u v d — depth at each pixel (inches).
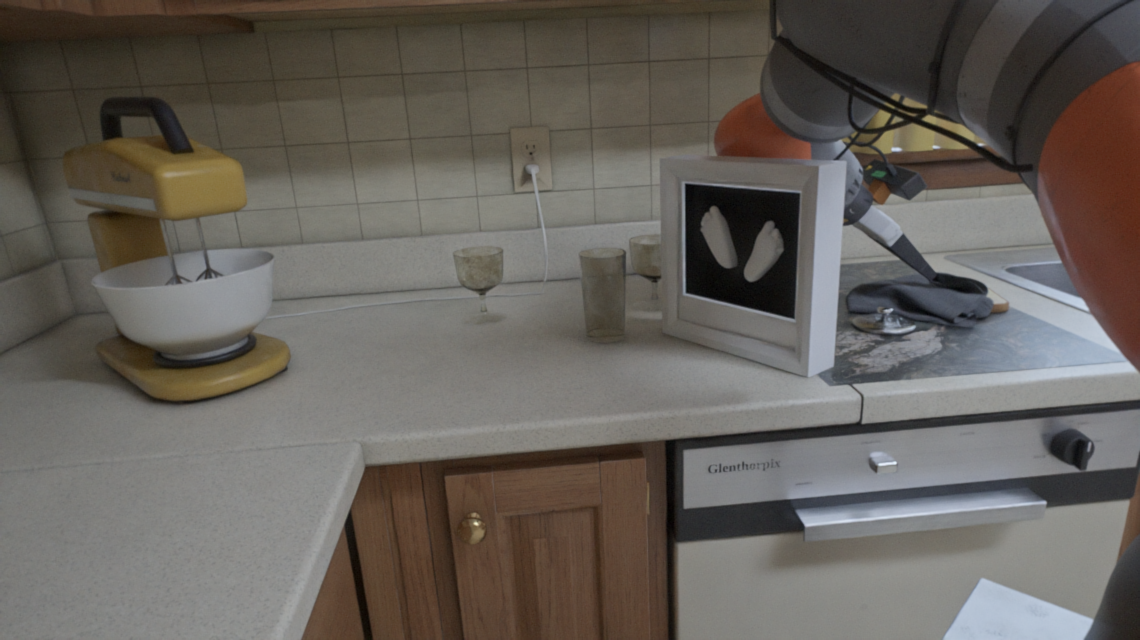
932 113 20.33
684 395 33.61
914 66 20.11
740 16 50.53
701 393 33.73
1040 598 38.81
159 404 35.80
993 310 42.41
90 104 48.53
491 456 33.68
